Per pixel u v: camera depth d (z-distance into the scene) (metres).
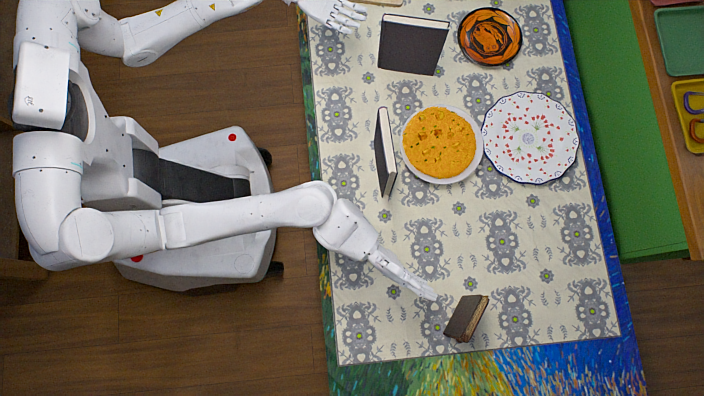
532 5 1.409
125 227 0.918
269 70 2.200
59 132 0.815
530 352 1.206
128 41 1.164
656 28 1.214
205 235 1.037
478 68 1.367
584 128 1.330
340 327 1.219
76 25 0.911
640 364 1.200
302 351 1.942
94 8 0.961
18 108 0.728
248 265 1.638
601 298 1.233
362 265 1.252
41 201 0.780
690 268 2.008
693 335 1.952
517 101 1.324
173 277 1.666
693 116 1.170
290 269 2.011
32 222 0.777
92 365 1.932
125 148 1.123
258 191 1.750
